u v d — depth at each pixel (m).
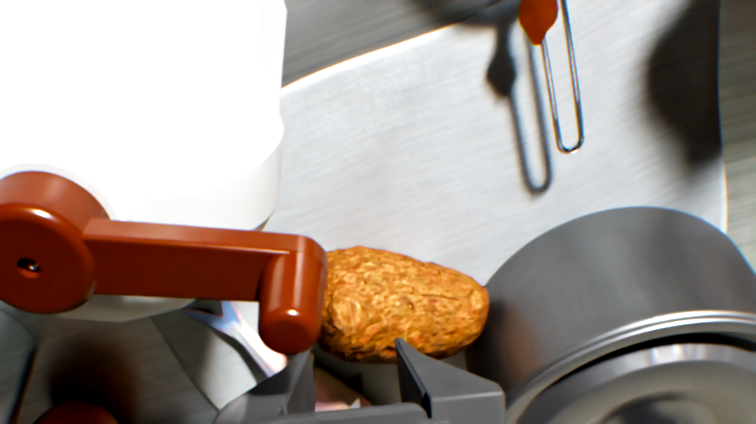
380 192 0.385
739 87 0.323
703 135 0.345
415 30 0.315
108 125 0.189
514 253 0.402
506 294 0.391
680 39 0.307
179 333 0.474
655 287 0.327
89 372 0.507
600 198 0.381
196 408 0.535
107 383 0.516
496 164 0.369
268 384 0.226
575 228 0.375
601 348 0.317
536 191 0.380
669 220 0.361
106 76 0.182
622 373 0.331
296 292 0.179
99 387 0.519
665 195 0.376
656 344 0.324
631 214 0.366
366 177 0.378
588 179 0.372
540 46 0.299
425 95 0.340
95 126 0.189
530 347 0.356
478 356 0.408
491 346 0.391
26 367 0.504
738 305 0.317
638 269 0.338
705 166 0.360
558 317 0.349
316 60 0.329
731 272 0.338
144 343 0.483
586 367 0.339
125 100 0.186
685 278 0.328
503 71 0.328
